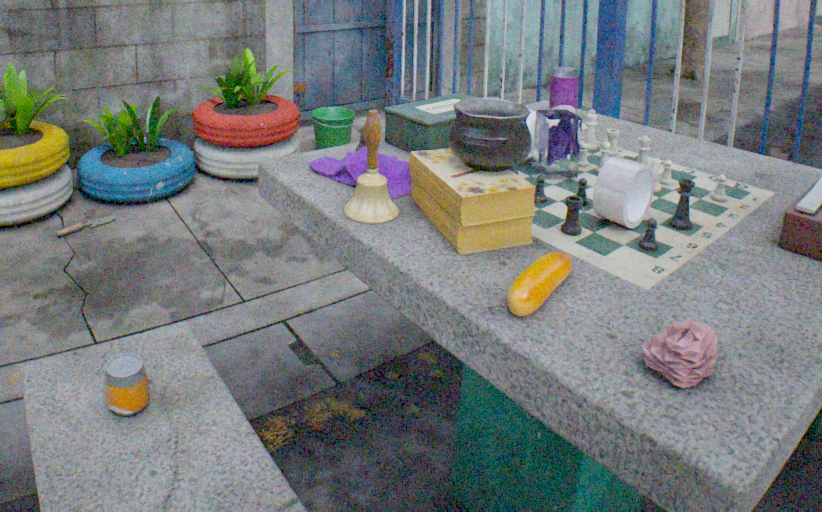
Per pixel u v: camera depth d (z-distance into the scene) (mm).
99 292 1724
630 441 403
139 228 2180
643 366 469
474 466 947
